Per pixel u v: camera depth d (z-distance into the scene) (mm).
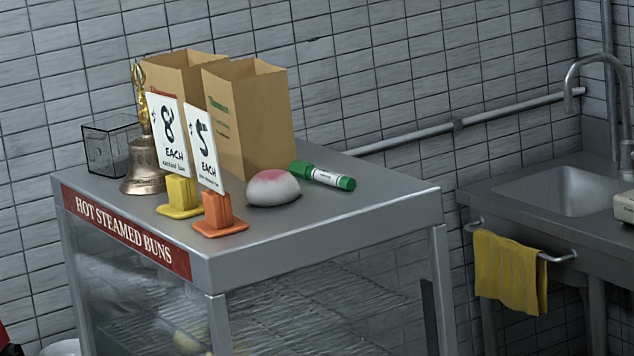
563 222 3238
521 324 3780
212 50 3185
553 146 3718
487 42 3551
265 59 3255
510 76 3606
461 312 3673
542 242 3339
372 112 3424
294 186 1975
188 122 1900
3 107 2974
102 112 3085
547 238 3318
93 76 3059
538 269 3316
